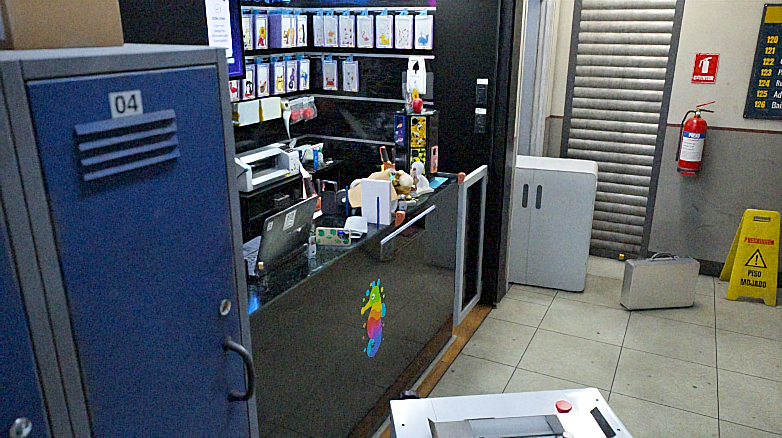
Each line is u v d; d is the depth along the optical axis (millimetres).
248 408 941
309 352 2135
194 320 802
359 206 2594
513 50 3484
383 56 3873
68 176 606
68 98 594
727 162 4215
